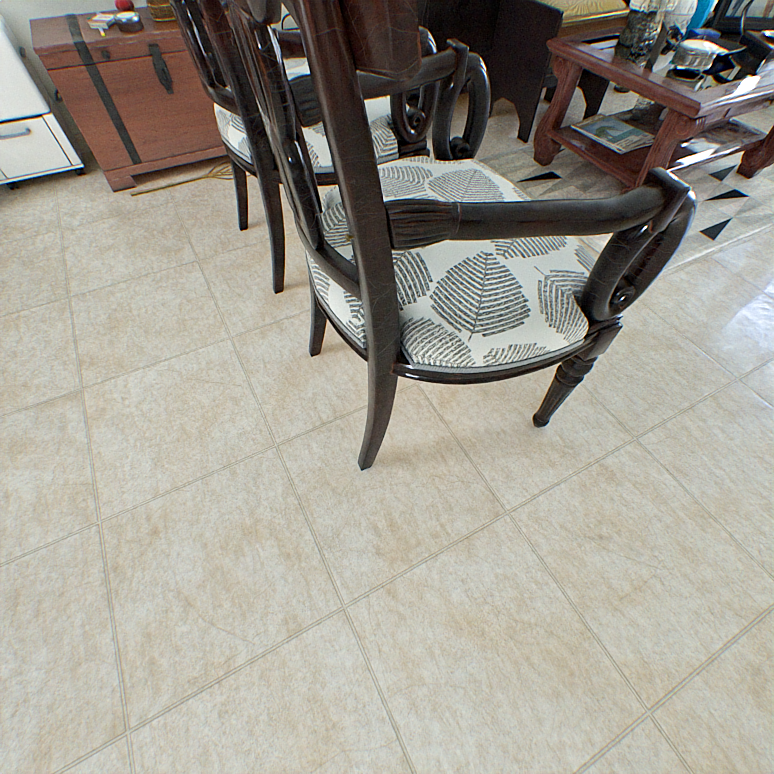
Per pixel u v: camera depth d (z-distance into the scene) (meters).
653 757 0.709
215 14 0.791
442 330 0.645
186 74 1.533
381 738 0.718
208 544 0.901
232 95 0.958
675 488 0.991
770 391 1.162
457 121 2.130
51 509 0.941
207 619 0.819
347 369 1.186
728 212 1.671
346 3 0.305
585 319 0.684
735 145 1.687
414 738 0.719
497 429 1.078
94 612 0.823
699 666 0.785
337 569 0.876
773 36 1.449
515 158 1.904
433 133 0.929
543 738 0.721
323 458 1.024
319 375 1.172
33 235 1.527
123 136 1.579
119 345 1.226
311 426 1.076
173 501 0.956
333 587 0.855
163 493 0.966
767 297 1.387
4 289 1.358
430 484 0.988
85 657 0.780
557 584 0.865
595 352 0.799
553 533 0.925
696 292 1.397
